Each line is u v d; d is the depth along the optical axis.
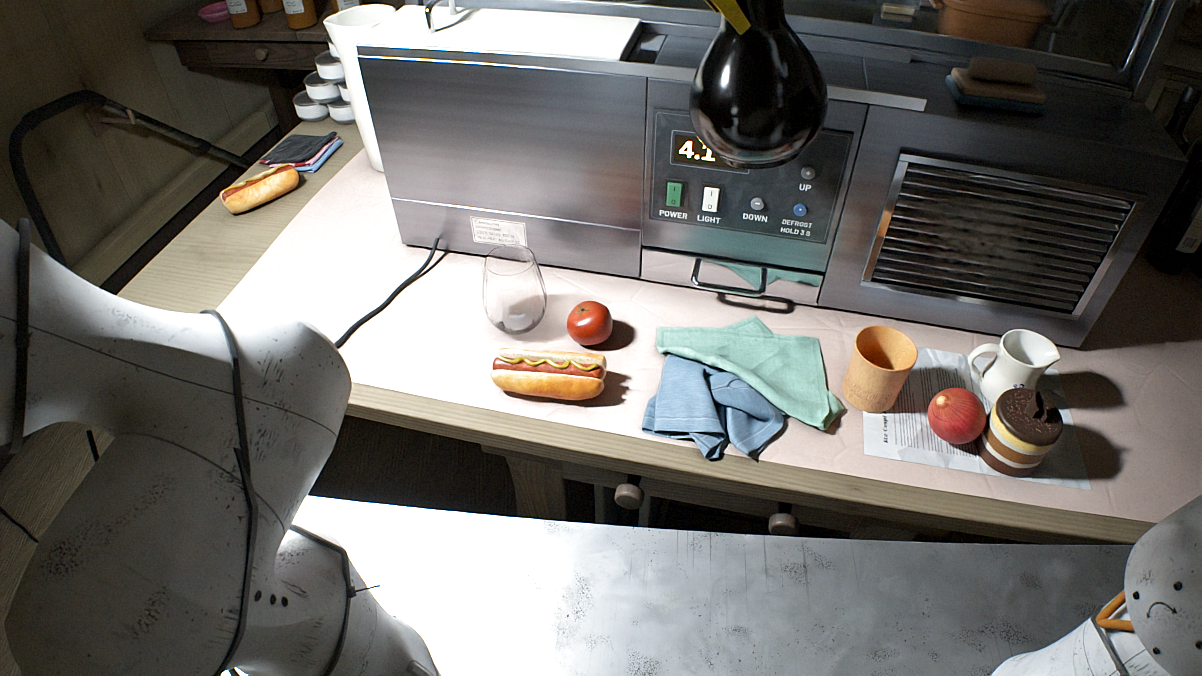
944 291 0.923
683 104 0.834
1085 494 0.770
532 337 0.971
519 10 0.940
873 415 0.866
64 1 1.597
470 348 0.956
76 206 1.787
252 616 0.337
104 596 0.268
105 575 0.272
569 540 0.704
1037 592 0.647
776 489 0.796
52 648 0.252
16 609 0.262
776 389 0.881
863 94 0.770
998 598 0.645
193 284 1.063
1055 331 0.928
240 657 0.343
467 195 1.014
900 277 0.926
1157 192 0.747
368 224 1.173
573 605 0.653
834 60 0.868
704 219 0.941
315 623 0.406
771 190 0.884
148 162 2.027
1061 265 0.843
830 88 0.776
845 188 0.860
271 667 0.405
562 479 1.100
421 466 1.664
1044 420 0.755
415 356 0.945
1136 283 1.059
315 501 0.734
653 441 0.842
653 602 0.655
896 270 0.915
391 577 0.671
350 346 0.959
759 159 0.694
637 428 0.855
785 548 0.694
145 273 1.086
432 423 0.871
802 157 0.841
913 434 0.843
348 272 1.079
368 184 1.267
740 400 0.846
